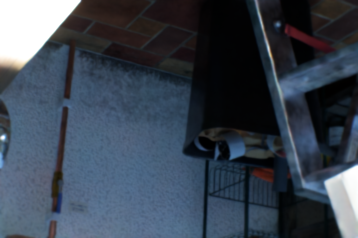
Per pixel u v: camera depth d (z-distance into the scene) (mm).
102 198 2649
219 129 2182
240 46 2200
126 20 2563
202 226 2809
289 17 2294
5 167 2512
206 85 2175
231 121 2092
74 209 2580
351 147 1813
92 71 2784
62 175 2533
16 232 2462
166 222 2742
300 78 1675
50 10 673
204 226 2746
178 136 2879
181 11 2487
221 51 2187
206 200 2782
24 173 2538
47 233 2513
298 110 1717
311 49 2282
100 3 2463
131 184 2720
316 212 3089
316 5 2405
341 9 2417
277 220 2982
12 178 2512
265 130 2113
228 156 2237
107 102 2775
